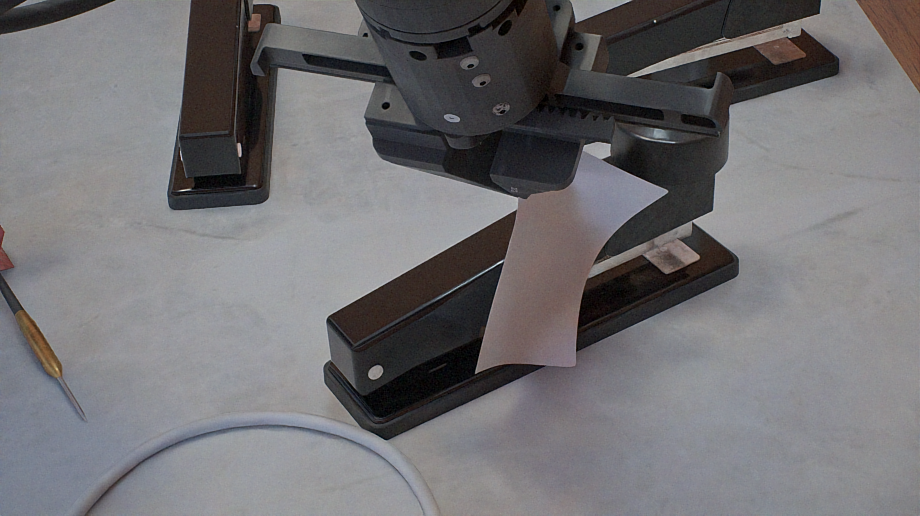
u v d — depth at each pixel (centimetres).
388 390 65.7
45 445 65.5
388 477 63.0
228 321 71.4
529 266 65.1
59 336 71.2
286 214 77.9
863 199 76.5
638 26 80.1
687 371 67.2
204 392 67.7
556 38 52.7
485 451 63.9
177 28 93.7
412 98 51.1
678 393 66.1
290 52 55.5
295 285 73.3
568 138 53.5
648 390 66.3
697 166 66.5
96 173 81.7
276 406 66.7
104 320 71.9
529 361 66.9
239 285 73.5
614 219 65.9
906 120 81.8
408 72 49.1
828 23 90.3
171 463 64.3
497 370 66.6
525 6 47.7
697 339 68.8
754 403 65.4
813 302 70.4
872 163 78.9
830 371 66.7
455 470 63.2
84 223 78.1
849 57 87.2
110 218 78.4
